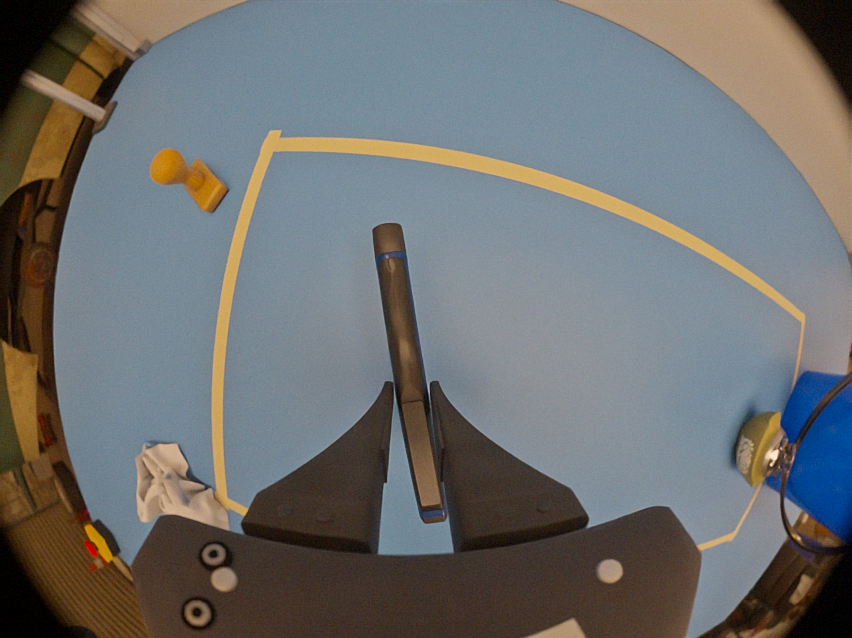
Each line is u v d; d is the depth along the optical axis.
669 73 0.187
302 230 0.212
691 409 0.206
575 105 0.198
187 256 0.217
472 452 0.091
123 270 0.223
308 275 0.213
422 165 0.207
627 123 0.196
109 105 0.204
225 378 0.220
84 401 0.238
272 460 0.222
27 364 0.445
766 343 0.197
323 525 0.057
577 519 0.058
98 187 0.222
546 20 0.192
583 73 0.195
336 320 0.214
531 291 0.208
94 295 0.227
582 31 0.191
